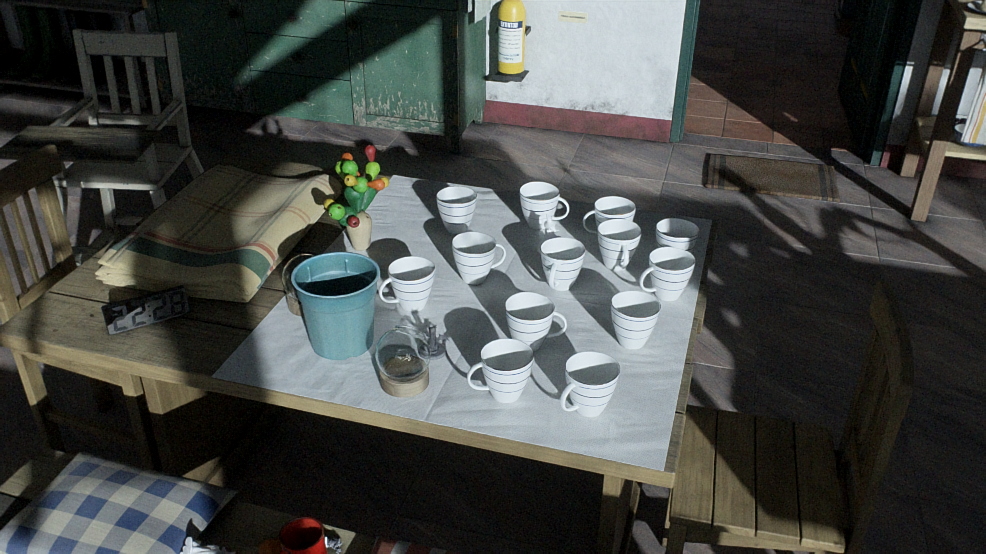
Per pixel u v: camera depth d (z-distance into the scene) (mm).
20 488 1875
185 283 1889
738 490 1890
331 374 1690
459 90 4204
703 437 2027
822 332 3156
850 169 4292
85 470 1824
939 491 2514
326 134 4586
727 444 2008
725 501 1863
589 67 4450
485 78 4609
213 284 1880
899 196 4056
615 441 1542
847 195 4059
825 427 2060
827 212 3918
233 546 1751
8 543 1688
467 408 1612
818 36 6064
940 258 3595
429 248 2090
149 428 2360
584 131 4629
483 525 2393
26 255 2354
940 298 3348
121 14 4593
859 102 4543
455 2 3979
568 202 2293
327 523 2394
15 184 2268
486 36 4511
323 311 1649
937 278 3467
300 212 2112
